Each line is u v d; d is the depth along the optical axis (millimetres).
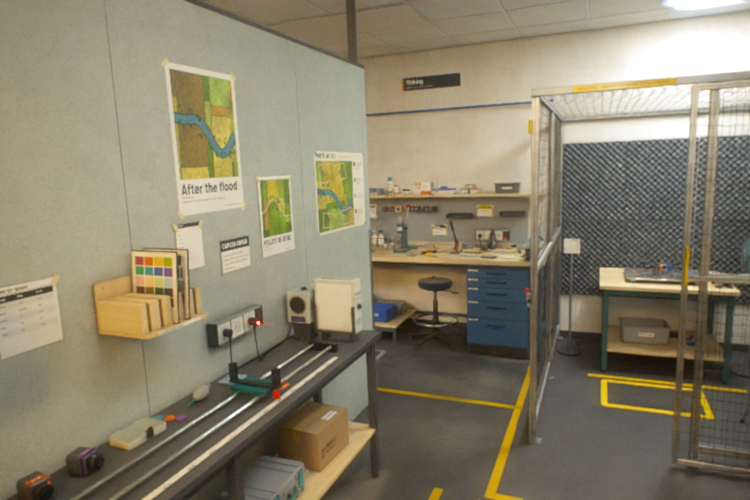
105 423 1829
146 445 1792
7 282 1512
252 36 2537
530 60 5035
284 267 2850
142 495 1513
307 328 2817
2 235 1496
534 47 5003
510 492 2852
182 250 1863
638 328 4458
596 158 4923
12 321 1523
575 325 5268
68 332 1691
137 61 1914
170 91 2063
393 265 5906
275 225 2751
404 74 5514
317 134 3144
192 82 2173
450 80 5343
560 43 4914
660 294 4162
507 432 3486
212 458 1695
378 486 2949
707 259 2819
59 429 1672
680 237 4783
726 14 4409
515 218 5296
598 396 3966
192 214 2193
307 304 2769
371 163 5810
